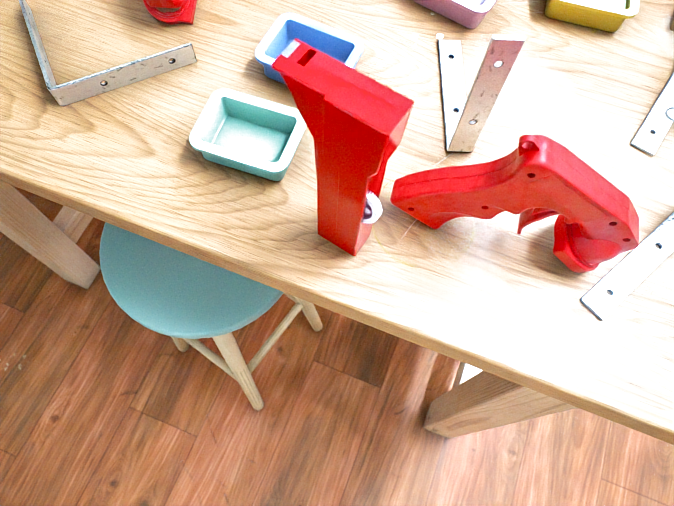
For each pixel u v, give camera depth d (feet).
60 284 4.585
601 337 1.479
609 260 1.575
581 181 1.239
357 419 4.198
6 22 1.888
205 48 1.864
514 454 4.124
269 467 4.041
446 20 1.947
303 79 0.990
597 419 4.246
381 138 0.965
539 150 1.194
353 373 4.343
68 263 4.162
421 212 1.511
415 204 1.478
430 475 4.047
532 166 1.195
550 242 1.593
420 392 4.295
